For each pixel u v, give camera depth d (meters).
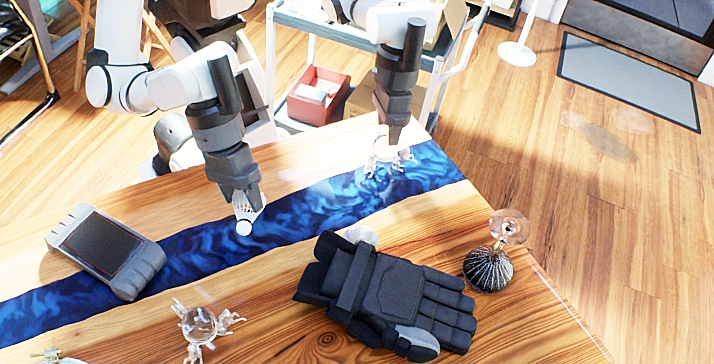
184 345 0.878
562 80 2.866
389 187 1.165
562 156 2.447
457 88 2.684
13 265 0.926
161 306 0.919
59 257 0.953
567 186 2.320
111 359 0.842
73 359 0.802
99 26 0.938
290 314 0.942
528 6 3.290
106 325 0.880
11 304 0.875
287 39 2.795
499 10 3.094
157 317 0.904
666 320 1.908
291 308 0.950
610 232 2.172
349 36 1.689
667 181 2.435
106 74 0.931
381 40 0.943
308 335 0.920
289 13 1.719
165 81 0.799
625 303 1.942
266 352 0.889
